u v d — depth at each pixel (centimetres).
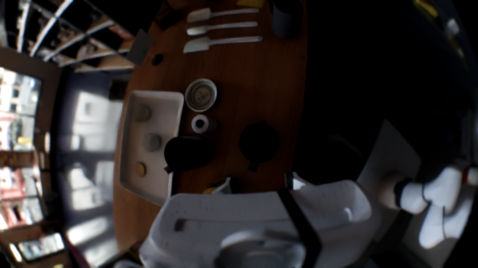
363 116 107.3
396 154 40.0
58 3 32.3
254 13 43.1
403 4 22.4
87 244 178.5
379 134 43.4
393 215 36.0
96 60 152.3
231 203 13.0
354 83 111.3
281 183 37.2
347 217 8.1
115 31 80.9
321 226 8.4
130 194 47.4
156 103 47.1
